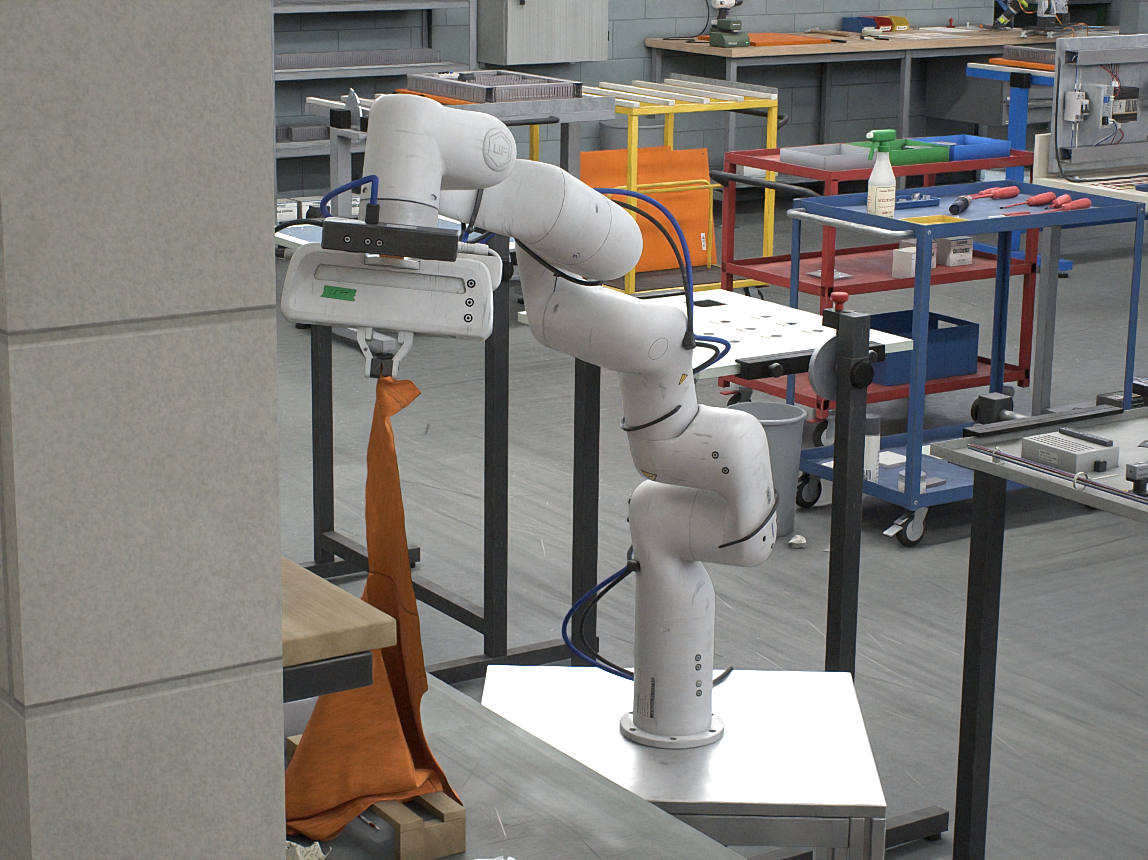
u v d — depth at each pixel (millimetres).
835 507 4173
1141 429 3764
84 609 1222
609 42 11966
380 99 2194
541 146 11866
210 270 1222
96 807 1250
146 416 1219
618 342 2488
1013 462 3501
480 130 2229
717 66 12380
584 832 2293
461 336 2191
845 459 4133
